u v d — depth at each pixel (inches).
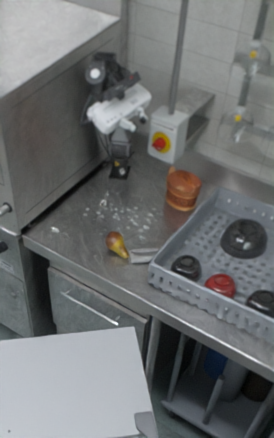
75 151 78.62
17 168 70.21
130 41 75.94
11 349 66.95
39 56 66.24
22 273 85.29
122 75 66.00
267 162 75.35
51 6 73.76
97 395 62.60
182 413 92.18
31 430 60.47
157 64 75.73
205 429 90.44
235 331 67.09
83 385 63.47
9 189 71.85
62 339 67.43
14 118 64.87
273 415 97.63
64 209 81.59
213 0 65.00
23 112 65.57
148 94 61.63
